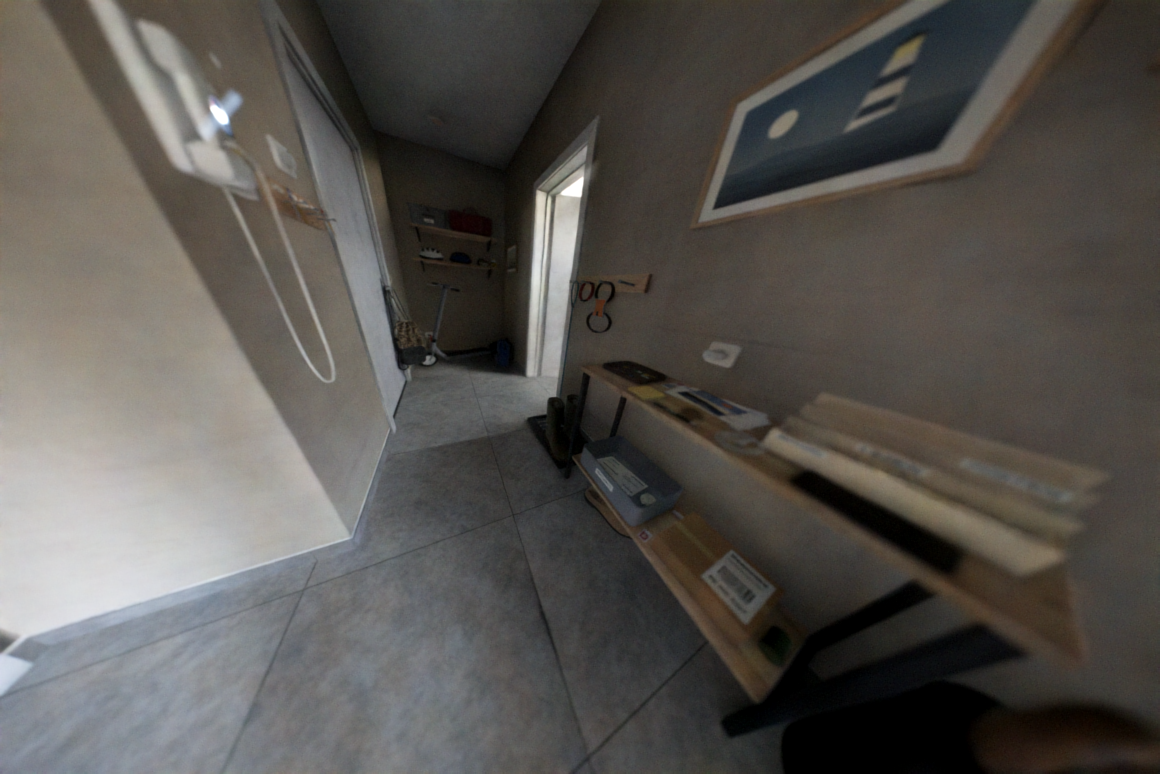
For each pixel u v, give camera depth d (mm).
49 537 460
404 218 2254
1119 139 268
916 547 275
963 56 334
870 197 423
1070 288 296
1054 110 293
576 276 1342
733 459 424
